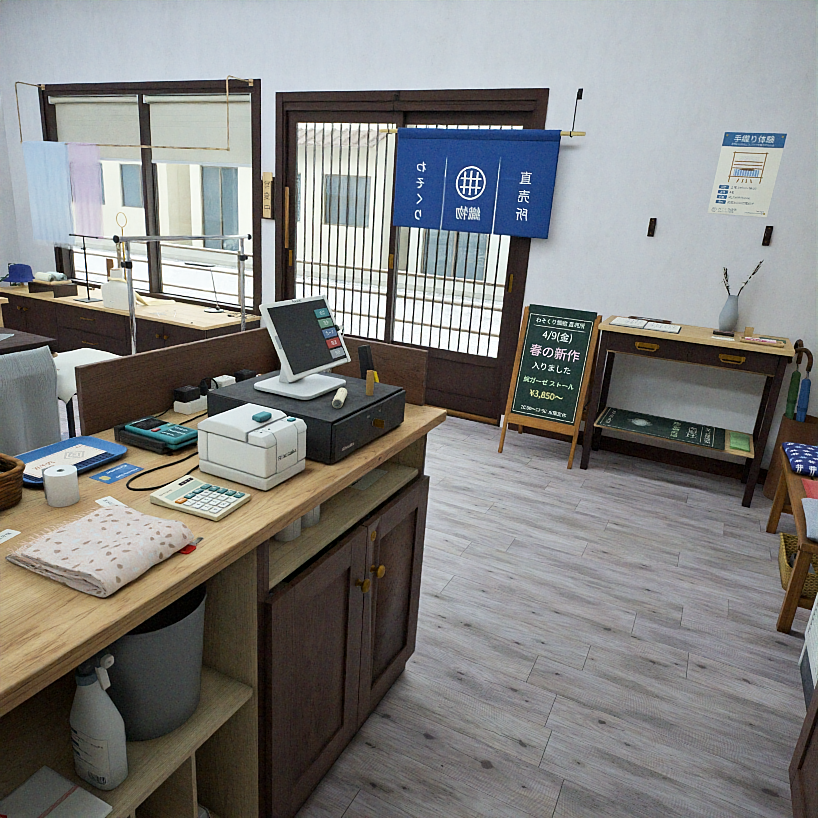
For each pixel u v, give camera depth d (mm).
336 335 1559
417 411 1730
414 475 1802
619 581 2631
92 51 5246
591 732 1847
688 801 1648
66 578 879
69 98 5511
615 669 2113
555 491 3448
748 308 3556
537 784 1666
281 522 1119
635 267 3770
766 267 3469
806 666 2099
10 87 5788
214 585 1232
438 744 1769
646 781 1698
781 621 2358
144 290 5750
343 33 4229
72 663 767
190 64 4841
